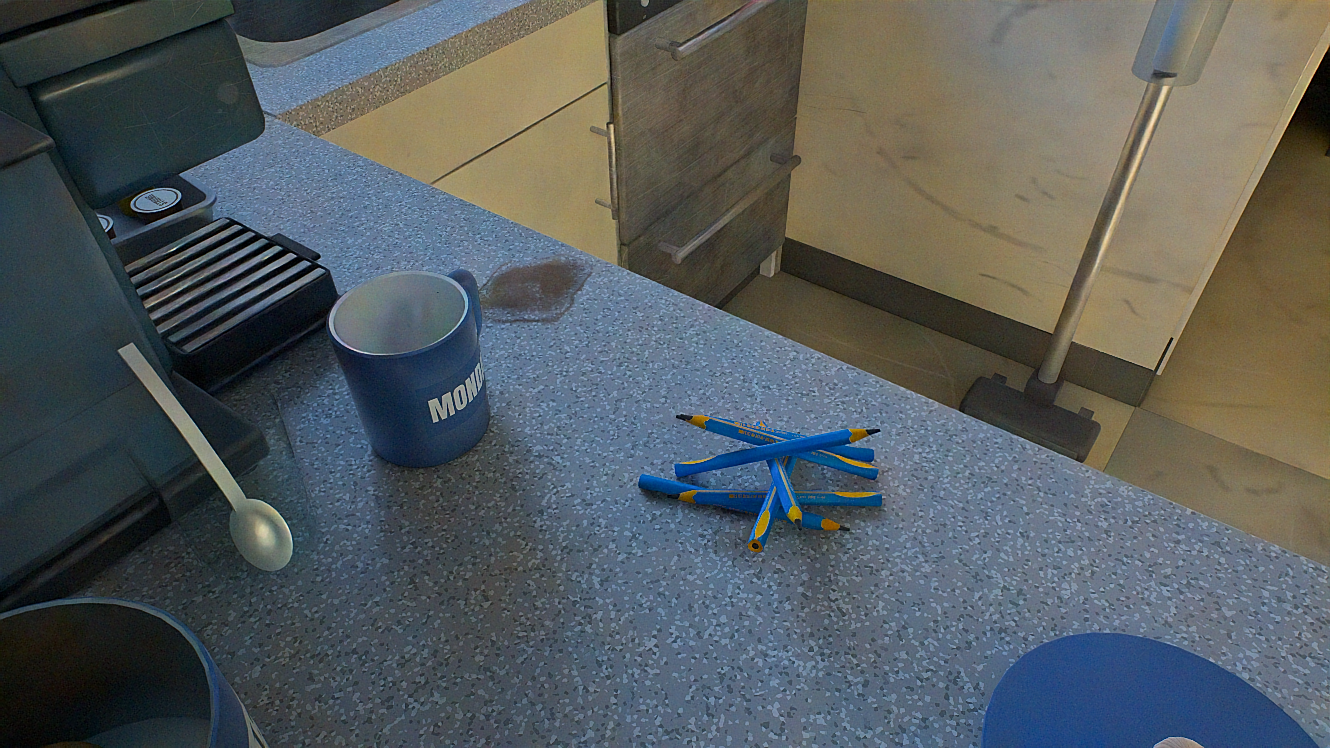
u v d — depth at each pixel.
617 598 0.487
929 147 1.822
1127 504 0.529
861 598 0.485
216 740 0.330
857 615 0.477
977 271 1.915
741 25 1.604
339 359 0.510
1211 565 0.498
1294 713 0.437
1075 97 1.605
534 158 1.316
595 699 0.445
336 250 0.734
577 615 0.480
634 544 0.513
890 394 0.600
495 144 1.238
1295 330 2.040
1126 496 0.534
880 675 0.452
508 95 1.222
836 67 1.847
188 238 0.676
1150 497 0.533
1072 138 1.647
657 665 0.457
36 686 0.399
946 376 1.947
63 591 0.481
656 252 1.674
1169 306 1.715
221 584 0.499
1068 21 1.544
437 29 1.067
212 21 0.503
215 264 0.651
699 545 0.512
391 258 0.725
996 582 0.491
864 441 0.569
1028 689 0.433
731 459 0.529
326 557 0.510
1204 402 1.878
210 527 0.528
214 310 0.649
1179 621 0.473
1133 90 1.544
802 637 0.468
